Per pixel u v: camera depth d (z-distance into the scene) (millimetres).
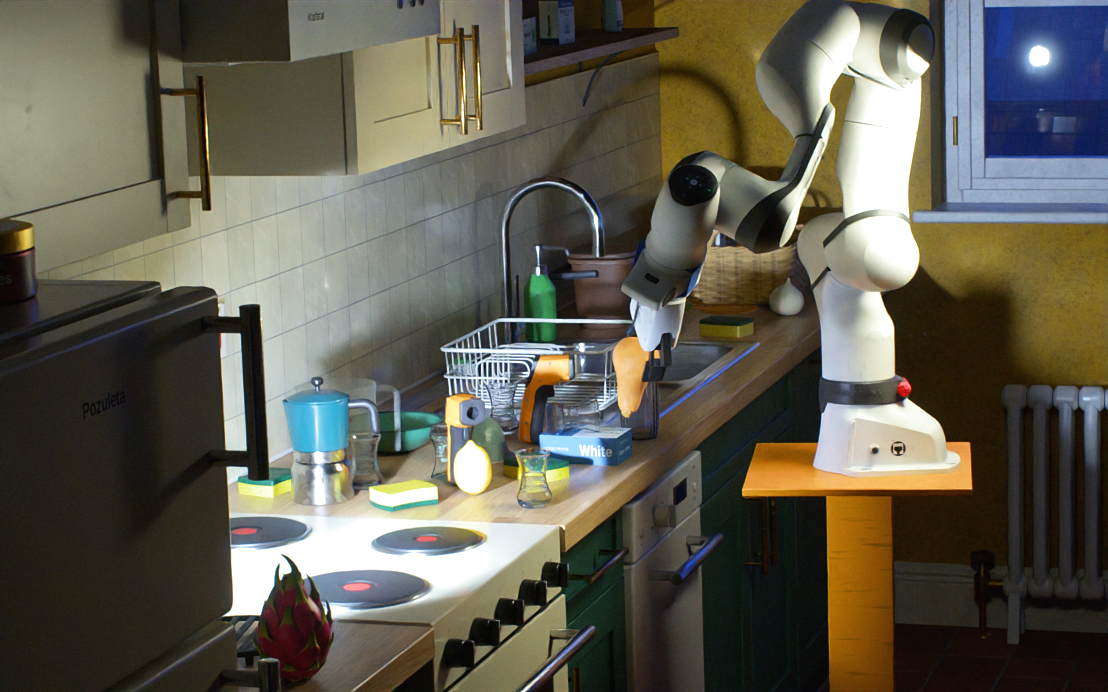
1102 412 6682
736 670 5323
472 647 3610
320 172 4107
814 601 5992
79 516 2554
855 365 4263
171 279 4221
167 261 4207
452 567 3845
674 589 4793
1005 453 6767
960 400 6777
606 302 5807
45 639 2495
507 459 4422
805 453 4439
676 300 3998
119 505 2631
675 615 4803
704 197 3868
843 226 4221
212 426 2829
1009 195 6815
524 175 5853
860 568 4321
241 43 3494
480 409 4289
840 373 4274
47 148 3188
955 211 6672
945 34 6793
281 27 3475
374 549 3958
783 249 6040
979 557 6706
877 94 4215
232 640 2887
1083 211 6589
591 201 5387
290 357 4668
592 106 6316
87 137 3282
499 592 3815
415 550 3921
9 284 2720
